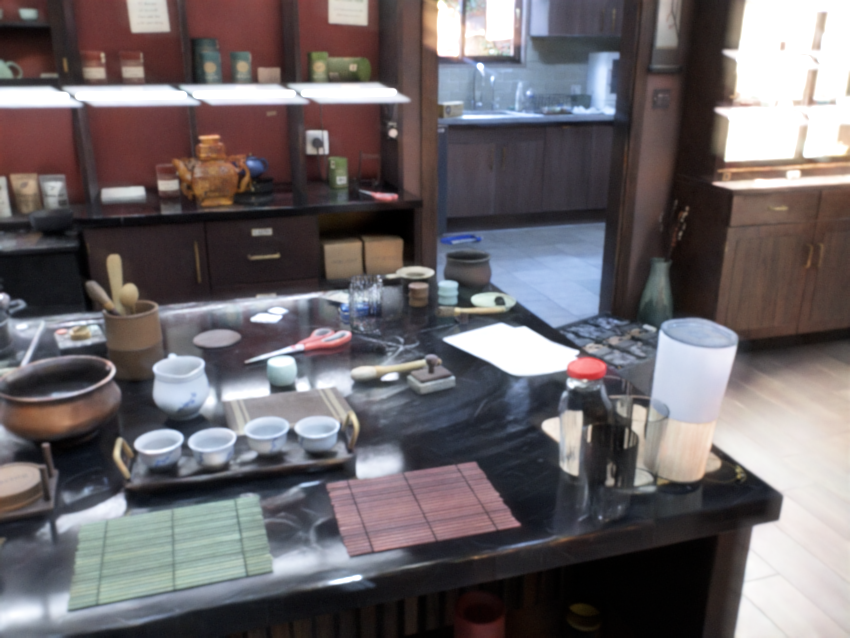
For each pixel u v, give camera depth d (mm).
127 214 2479
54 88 2504
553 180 6010
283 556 823
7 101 2712
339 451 1027
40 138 2780
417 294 1616
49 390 1129
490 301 1645
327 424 1035
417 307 1622
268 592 768
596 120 5956
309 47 2955
